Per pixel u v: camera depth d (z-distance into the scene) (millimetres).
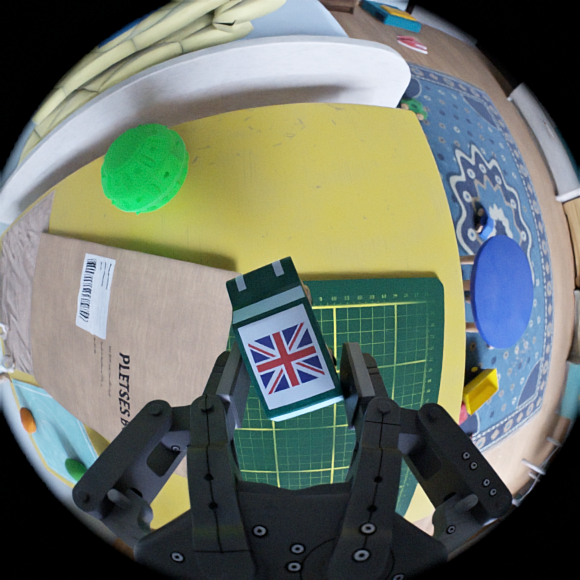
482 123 723
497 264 402
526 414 691
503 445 695
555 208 728
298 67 209
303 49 176
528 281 402
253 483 51
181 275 179
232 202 188
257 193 188
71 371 176
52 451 176
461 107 724
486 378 639
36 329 179
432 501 51
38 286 180
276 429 181
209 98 246
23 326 183
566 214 727
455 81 733
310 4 243
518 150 729
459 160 715
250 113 190
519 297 401
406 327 183
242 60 186
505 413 691
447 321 187
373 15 738
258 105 282
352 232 188
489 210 710
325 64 204
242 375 99
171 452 72
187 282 179
